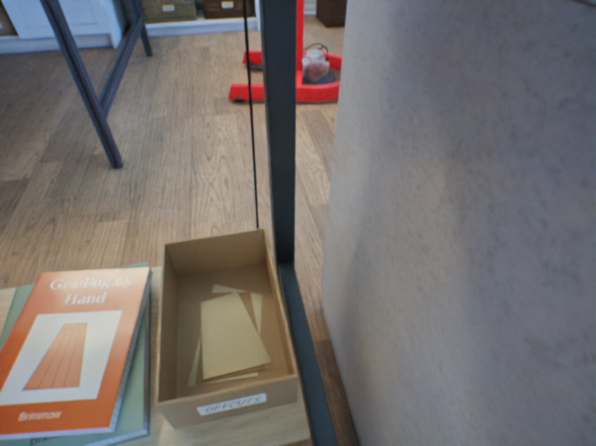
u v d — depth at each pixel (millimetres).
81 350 464
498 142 216
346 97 485
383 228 419
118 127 1516
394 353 436
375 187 427
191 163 1334
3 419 404
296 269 991
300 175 1286
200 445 430
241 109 1628
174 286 563
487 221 236
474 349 269
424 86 289
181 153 1380
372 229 456
